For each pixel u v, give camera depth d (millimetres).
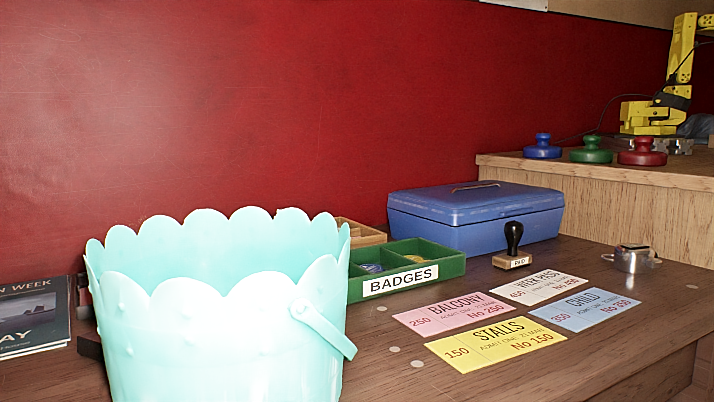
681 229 669
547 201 733
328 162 804
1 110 559
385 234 679
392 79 844
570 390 358
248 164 730
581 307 497
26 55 563
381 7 808
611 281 573
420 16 854
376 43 814
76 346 428
